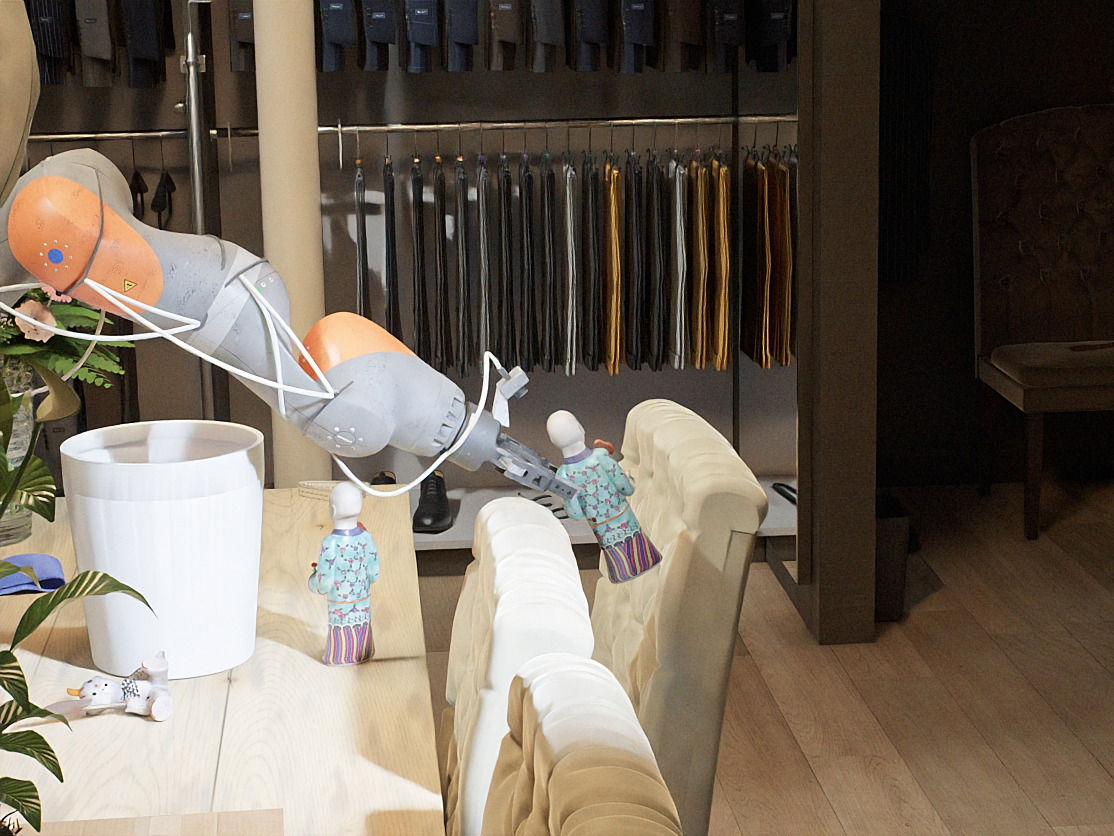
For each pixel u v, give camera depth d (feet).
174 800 8.512
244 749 9.008
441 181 20.168
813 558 18.483
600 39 19.567
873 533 18.235
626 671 11.139
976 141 22.049
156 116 21.179
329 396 9.289
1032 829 14.735
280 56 13.561
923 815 14.985
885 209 22.210
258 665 9.990
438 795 8.512
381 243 21.581
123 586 6.529
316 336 9.569
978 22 22.314
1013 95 22.484
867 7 17.406
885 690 17.325
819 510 18.168
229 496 9.709
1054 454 23.245
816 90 17.690
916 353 22.919
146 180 21.287
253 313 9.313
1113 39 22.455
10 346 11.386
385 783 8.637
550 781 6.756
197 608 9.752
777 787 15.501
